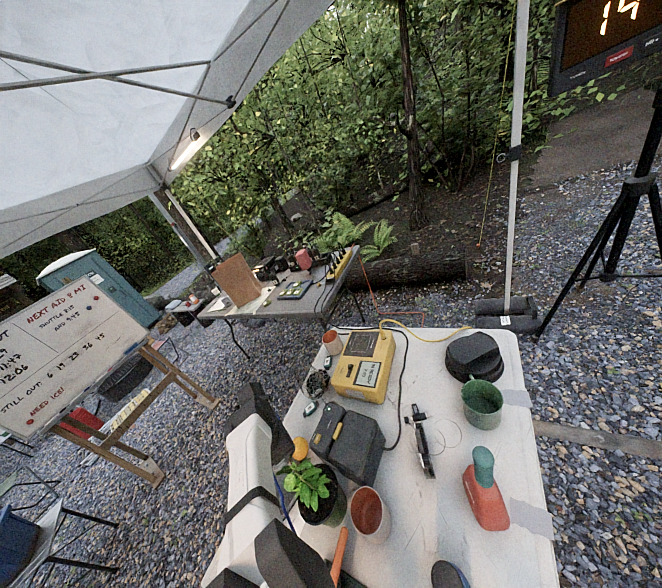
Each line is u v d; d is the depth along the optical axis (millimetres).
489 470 350
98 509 2013
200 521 1488
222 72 1391
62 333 1611
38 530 1411
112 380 3919
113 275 5446
